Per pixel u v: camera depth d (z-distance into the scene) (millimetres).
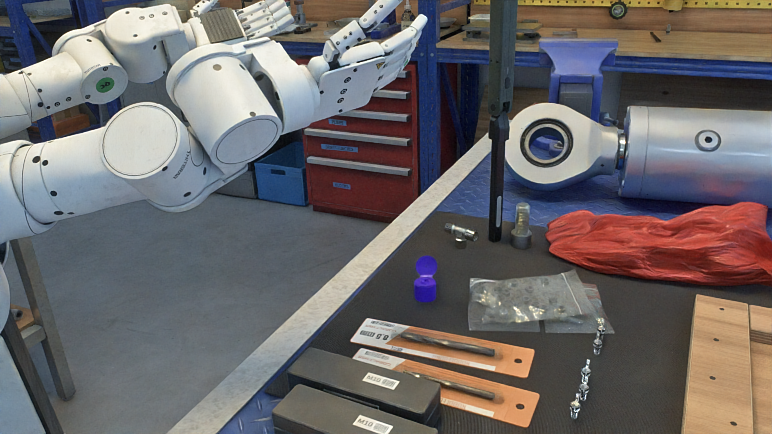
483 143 1398
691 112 1017
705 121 996
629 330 738
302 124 646
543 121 1112
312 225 3178
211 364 2172
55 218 606
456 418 615
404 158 2952
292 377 630
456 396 642
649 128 1009
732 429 554
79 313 2499
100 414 1961
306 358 650
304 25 3208
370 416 573
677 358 688
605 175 1204
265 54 633
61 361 1975
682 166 993
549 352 705
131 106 589
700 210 860
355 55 657
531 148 1364
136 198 618
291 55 3712
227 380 681
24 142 610
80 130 4360
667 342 714
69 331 2386
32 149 591
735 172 974
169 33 1003
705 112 1013
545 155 1320
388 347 721
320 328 770
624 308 780
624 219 877
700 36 2587
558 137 1132
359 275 880
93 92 996
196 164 611
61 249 3026
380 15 622
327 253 2895
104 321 2440
